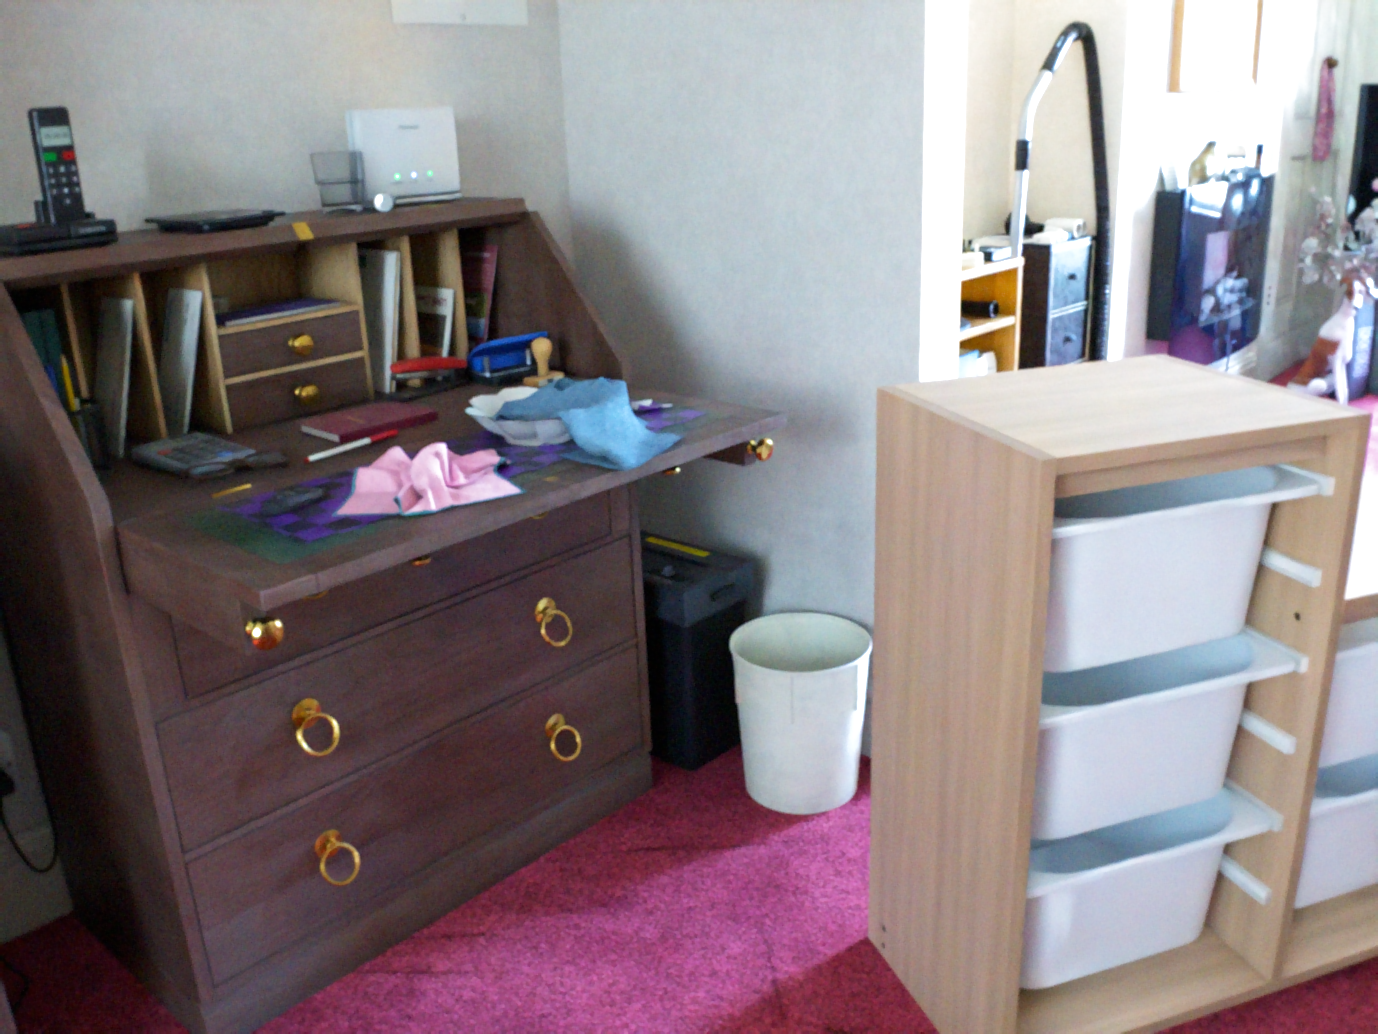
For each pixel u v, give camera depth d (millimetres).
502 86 2183
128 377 1635
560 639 1887
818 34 1883
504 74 2181
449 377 1903
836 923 1764
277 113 1868
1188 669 1558
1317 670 1377
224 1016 1550
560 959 1711
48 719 1628
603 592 1941
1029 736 1253
